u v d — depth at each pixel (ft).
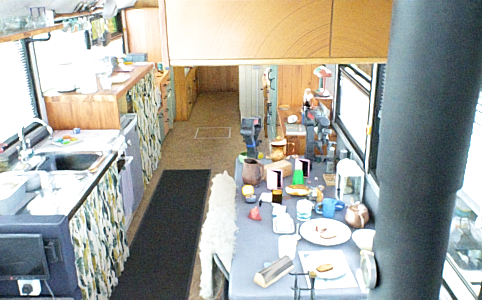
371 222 8.336
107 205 10.016
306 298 6.463
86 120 12.294
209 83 29.238
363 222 7.805
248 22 3.452
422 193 2.330
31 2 9.879
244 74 21.862
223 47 3.519
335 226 8.134
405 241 2.480
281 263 6.848
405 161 2.319
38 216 7.160
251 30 3.473
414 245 2.468
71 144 11.160
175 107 22.849
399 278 2.569
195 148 19.419
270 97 17.363
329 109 12.221
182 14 3.435
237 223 8.372
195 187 15.647
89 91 12.274
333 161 11.162
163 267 11.243
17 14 9.846
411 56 2.155
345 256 7.314
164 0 3.413
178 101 22.993
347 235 7.800
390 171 2.405
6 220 7.052
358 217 7.976
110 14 15.049
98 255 9.294
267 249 7.539
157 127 17.628
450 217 2.460
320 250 7.489
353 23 3.450
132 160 13.352
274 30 3.472
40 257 6.887
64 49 13.666
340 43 3.503
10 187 8.145
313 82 14.135
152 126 16.561
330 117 12.287
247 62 3.562
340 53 3.530
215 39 3.498
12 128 10.633
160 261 11.489
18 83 10.917
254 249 7.545
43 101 12.072
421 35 2.096
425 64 2.122
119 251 10.855
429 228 2.422
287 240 7.379
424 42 2.096
